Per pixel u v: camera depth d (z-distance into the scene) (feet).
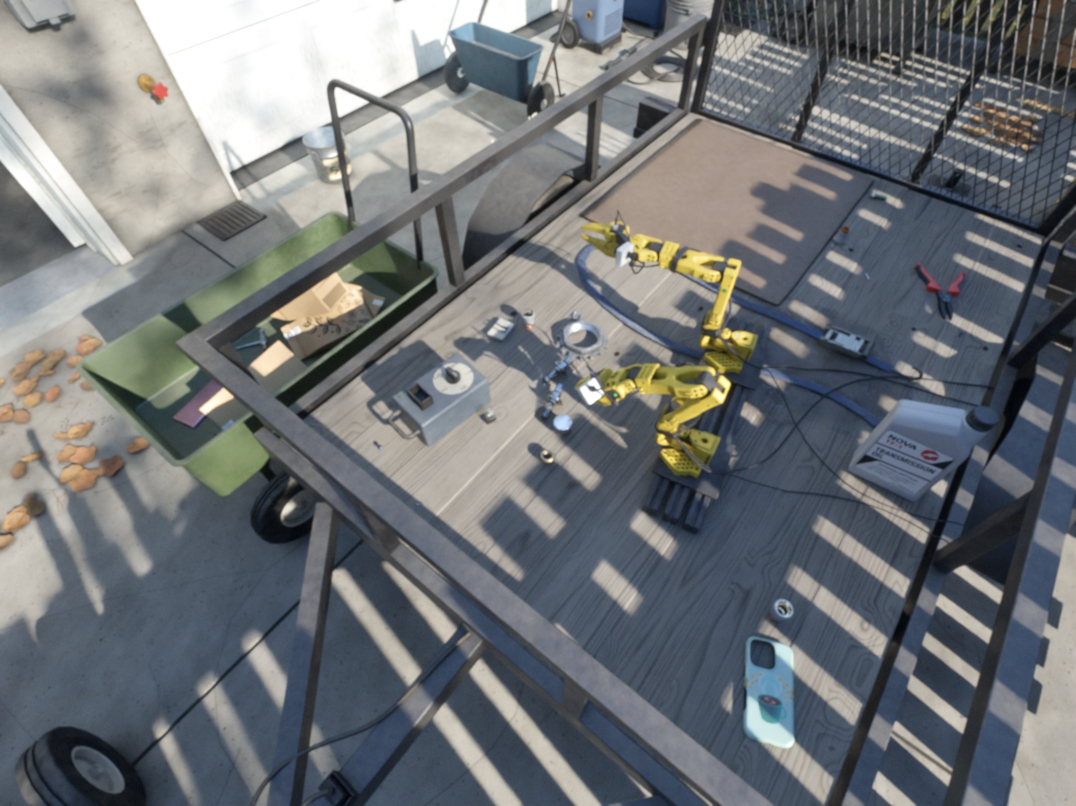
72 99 6.309
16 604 4.844
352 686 4.477
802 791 2.728
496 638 3.109
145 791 4.060
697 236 5.278
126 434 5.890
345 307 5.229
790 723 2.867
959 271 5.025
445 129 9.639
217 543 5.182
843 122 9.856
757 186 5.776
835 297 4.821
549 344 4.465
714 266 3.646
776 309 4.716
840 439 3.950
